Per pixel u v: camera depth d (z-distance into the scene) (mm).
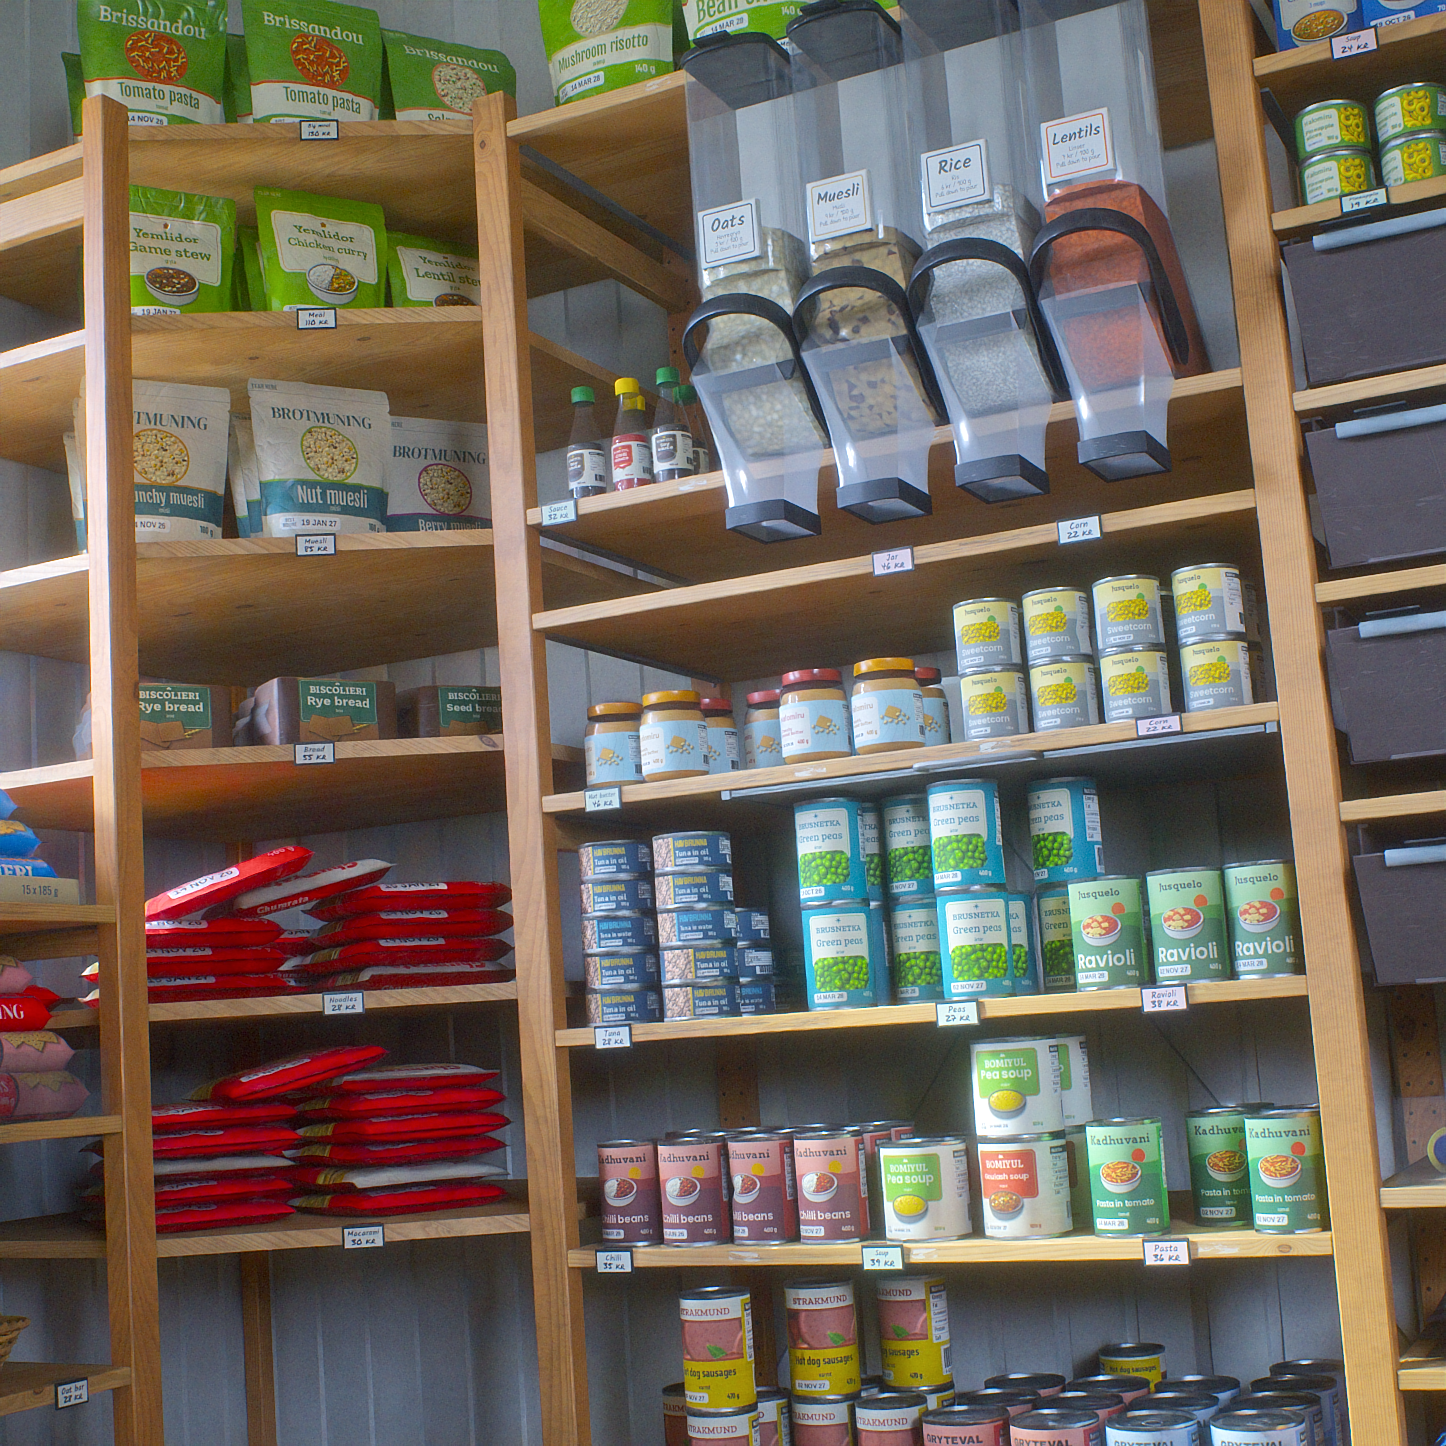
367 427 2498
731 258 2101
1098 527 2011
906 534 2484
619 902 2238
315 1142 2564
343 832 3022
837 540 2491
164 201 2469
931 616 2377
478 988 2255
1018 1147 2009
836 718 2155
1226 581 1982
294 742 2268
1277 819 2412
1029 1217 1998
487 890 2411
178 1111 2265
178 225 2482
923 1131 2571
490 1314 2826
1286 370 1943
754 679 2743
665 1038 2173
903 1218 2050
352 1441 2908
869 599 2258
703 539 2441
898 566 2103
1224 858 2442
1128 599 2008
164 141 2363
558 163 2468
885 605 2296
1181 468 2259
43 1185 2679
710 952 2193
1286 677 1915
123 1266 2135
